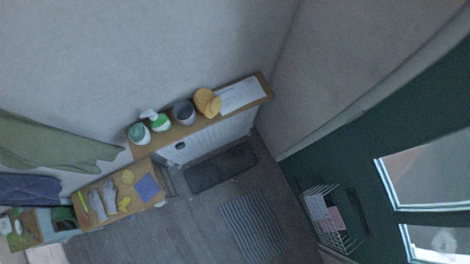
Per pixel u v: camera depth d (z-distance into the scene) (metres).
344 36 0.436
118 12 0.301
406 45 0.275
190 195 1.511
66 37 0.263
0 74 0.177
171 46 0.484
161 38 0.438
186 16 0.413
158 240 1.370
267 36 0.645
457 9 0.122
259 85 0.836
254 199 1.528
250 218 1.479
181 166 1.576
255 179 1.585
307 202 1.042
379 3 0.283
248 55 0.712
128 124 0.726
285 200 1.548
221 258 1.366
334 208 0.917
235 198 1.528
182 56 0.546
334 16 0.429
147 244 1.349
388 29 0.299
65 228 1.114
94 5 0.250
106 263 1.233
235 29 0.542
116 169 1.103
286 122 1.059
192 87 0.736
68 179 0.825
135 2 0.304
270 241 1.426
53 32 0.229
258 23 0.558
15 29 0.149
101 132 0.658
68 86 0.374
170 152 1.013
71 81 0.369
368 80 0.429
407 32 0.257
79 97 0.435
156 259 1.314
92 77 0.409
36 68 0.257
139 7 0.321
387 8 0.271
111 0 0.265
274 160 1.646
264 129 1.485
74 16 0.238
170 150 0.971
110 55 0.389
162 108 0.762
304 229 1.473
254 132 1.707
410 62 0.301
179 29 0.442
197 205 1.491
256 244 1.414
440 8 0.156
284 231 1.463
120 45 0.382
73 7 0.221
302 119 0.876
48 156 0.358
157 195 1.075
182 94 0.746
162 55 0.497
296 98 0.846
